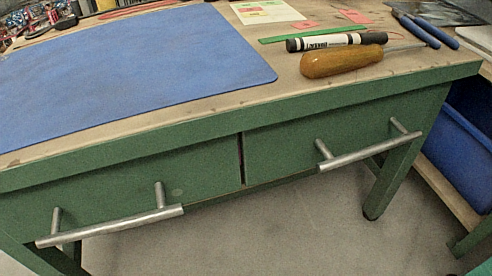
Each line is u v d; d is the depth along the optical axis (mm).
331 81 257
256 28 362
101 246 593
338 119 308
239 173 313
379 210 593
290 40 294
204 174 294
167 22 397
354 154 296
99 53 330
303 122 292
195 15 413
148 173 266
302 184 721
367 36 308
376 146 303
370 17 405
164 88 254
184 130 229
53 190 237
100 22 437
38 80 290
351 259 560
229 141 274
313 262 562
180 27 375
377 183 560
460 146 522
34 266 321
